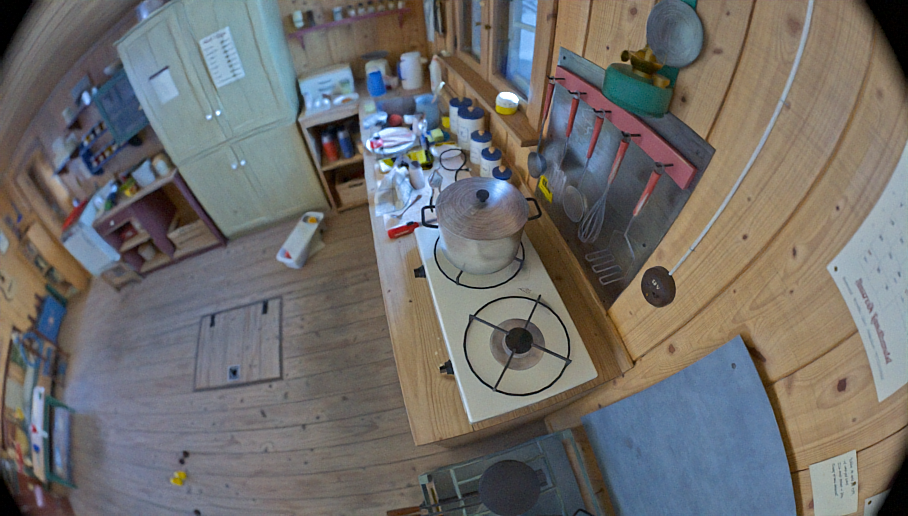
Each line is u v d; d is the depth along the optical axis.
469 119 1.117
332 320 1.764
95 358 1.465
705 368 0.379
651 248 0.513
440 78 1.581
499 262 0.700
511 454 0.928
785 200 0.213
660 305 0.493
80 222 1.189
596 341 0.729
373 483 1.217
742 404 0.289
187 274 2.025
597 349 0.716
